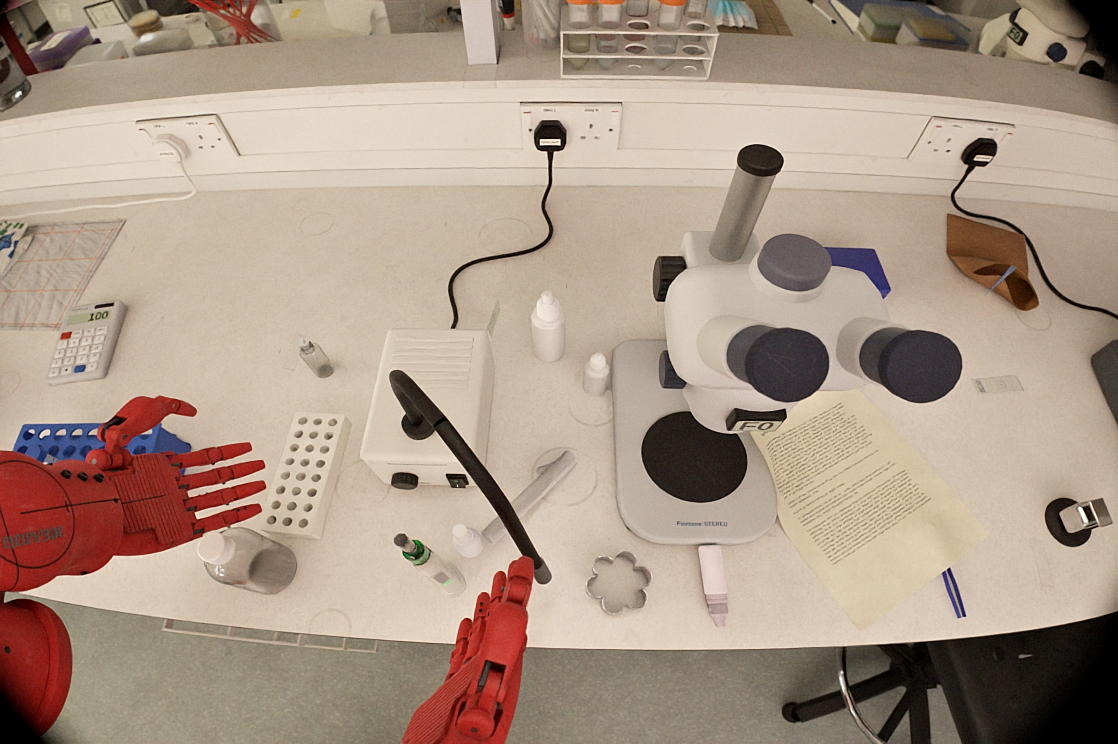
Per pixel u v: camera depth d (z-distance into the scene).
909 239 0.869
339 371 0.755
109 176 0.941
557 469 0.642
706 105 0.805
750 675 1.283
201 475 0.448
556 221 0.906
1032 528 0.604
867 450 0.670
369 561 0.614
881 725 1.197
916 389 0.284
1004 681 0.737
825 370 0.286
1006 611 0.554
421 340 0.652
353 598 0.591
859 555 0.600
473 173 0.936
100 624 1.360
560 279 0.836
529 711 1.256
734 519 0.601
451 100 0.811
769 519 0.600
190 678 1.292
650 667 1.304
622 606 0.582
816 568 0.595
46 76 0.854
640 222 0.900
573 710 1.255
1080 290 0.805
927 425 0.686
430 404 0.399
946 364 0.279
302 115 0.837
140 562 0.612
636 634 0.565
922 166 0.874
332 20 1.296
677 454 0.642
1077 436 0.667
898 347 0.282
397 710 1.260
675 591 0.588
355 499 0.654
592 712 1.252
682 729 1.223
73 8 2.818
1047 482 0.635
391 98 0.809
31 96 0.818
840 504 0.634
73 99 0.794
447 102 0.815
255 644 1.343
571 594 0.590
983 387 0.712
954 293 0.805
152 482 0.382
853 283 0.378
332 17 1.288
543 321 0.678
